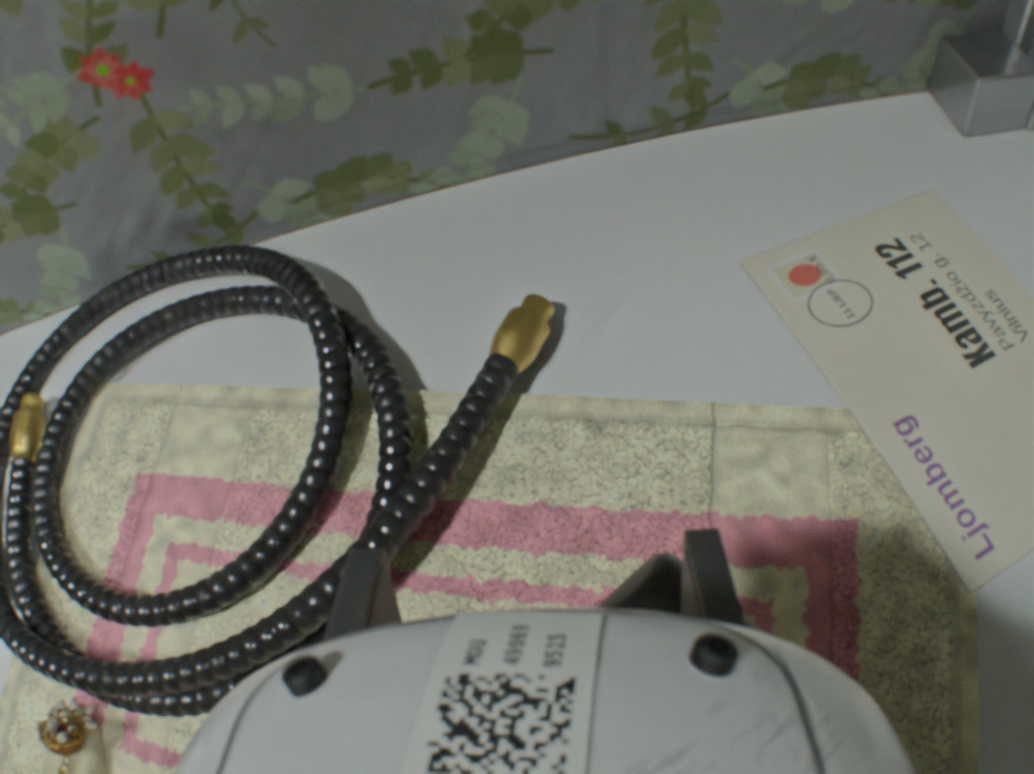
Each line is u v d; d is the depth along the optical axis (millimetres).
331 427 272
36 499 284
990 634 211
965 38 302
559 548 251
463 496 266
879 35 306
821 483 245
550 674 56
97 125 281
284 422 295
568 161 346
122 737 239
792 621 224
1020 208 291
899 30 304
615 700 53
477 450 274
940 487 231
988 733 195
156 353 333
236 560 255
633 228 319
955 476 232
